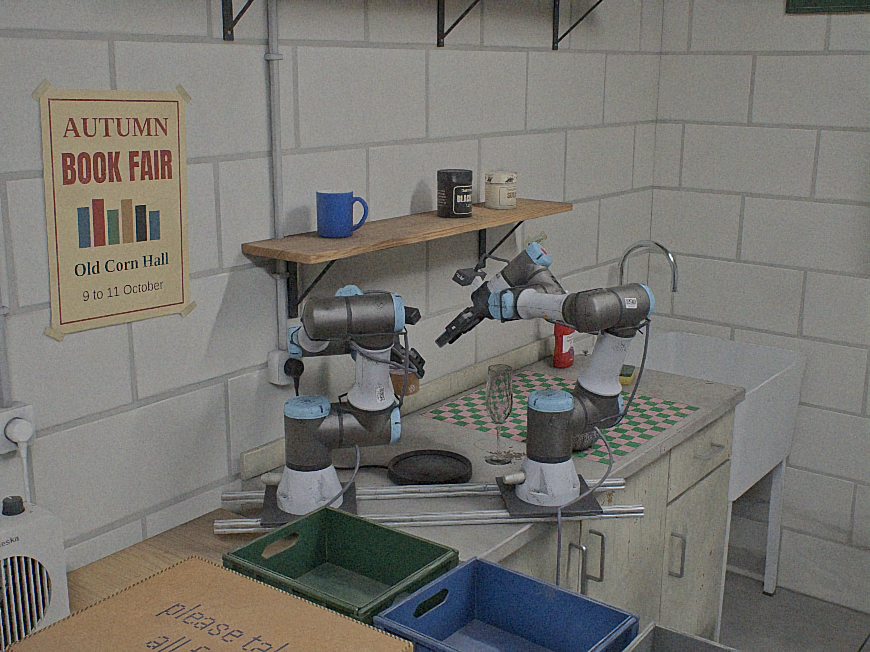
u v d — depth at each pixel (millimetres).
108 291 1851
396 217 2459
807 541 3462
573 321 1908
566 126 3041
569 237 3156
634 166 3431
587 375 2029
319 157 2234
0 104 1640
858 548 3360
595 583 2291
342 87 2258
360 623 1355
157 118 1878
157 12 1848
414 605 1538
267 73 2079
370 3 2287
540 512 1953
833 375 3302
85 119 1761
